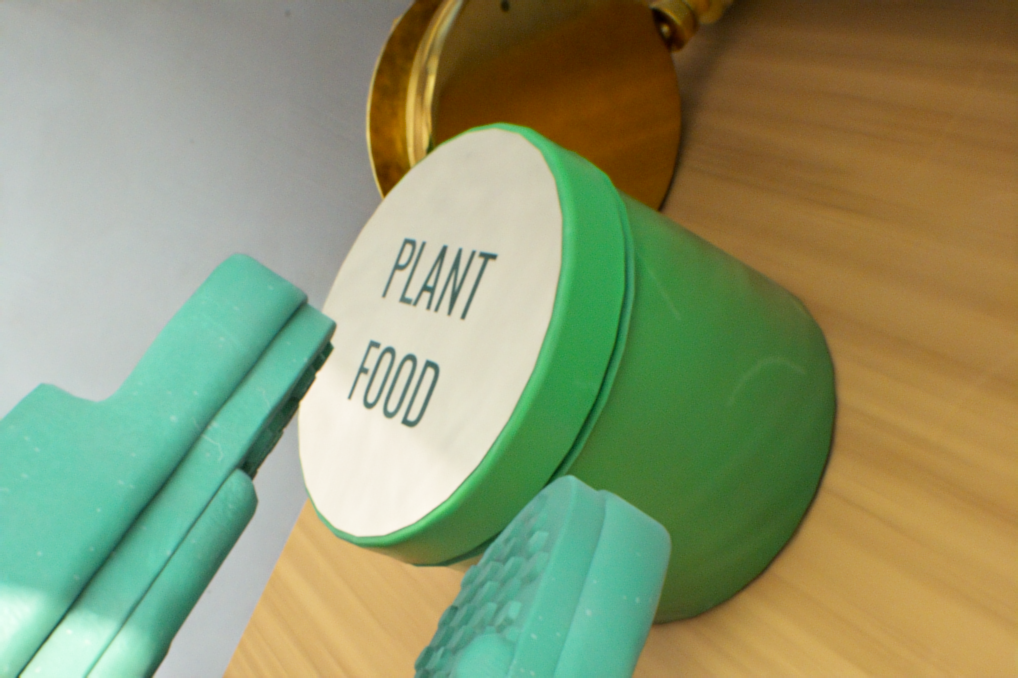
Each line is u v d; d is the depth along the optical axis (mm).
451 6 248
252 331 89
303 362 91
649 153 281
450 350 209
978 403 207
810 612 224
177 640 607
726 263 226
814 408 225
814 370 228
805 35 265
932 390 215
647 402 201
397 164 276
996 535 198
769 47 274
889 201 234
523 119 261
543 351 187
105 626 71
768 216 260
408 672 325
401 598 337
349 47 514
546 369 187
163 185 505
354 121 529
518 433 190
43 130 476
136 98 486
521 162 206
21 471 73
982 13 228
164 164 502
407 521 206
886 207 234
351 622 356
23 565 69
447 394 206
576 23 262
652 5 275
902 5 245
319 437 241
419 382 215
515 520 109
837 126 250
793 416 222
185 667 616
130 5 470
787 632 227
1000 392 204
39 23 459
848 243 240
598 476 203
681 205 284
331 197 540
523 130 209
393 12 516
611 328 193
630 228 204
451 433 202
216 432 83
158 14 476
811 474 226
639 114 276
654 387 201
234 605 612
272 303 92
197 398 83
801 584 227
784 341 224
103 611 71
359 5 508
